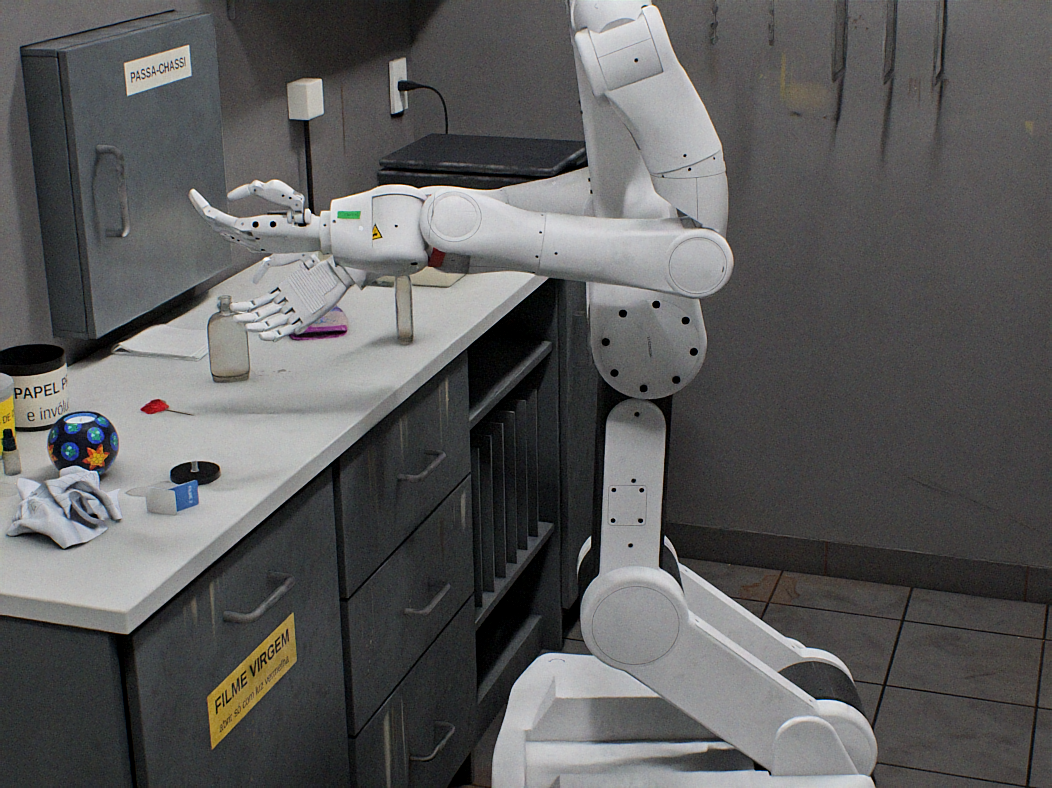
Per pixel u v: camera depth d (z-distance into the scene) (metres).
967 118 3.532
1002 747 3.256
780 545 3.977
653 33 1.977
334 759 2.491
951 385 3.728
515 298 3.038
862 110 3.596
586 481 3.644
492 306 2.945
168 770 2.020
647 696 2.712
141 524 2.092
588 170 2.496
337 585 2.441
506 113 3.857
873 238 3.678
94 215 2.585
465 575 2.962
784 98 3.641
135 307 2.721
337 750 2.499
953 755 3.232
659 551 2.443
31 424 2.395
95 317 2.614
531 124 3.846
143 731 1.956
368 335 2.800
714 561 4.047
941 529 3.845
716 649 2.446
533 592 3.615
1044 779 3.150
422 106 3.918
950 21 3.480
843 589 3.901
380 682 2.633
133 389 2.564
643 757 2.684
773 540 3.979
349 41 3.565
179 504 2.126
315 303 2.463
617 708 2.717
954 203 3.597
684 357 2.297
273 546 2.231
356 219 2.057
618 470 2.388
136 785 2.123
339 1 3.500
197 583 2.044
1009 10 3.436
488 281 3.094
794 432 3.883
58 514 2.035
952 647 3.633
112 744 1.947
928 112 3.553
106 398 2.528
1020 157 3.523
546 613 3.622
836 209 3.683
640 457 2.382
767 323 3.819
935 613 3.782
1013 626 3.719
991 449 3.746
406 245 2.047
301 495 2.297
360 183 3.687
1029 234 3.568
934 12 3.484
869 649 3.630
